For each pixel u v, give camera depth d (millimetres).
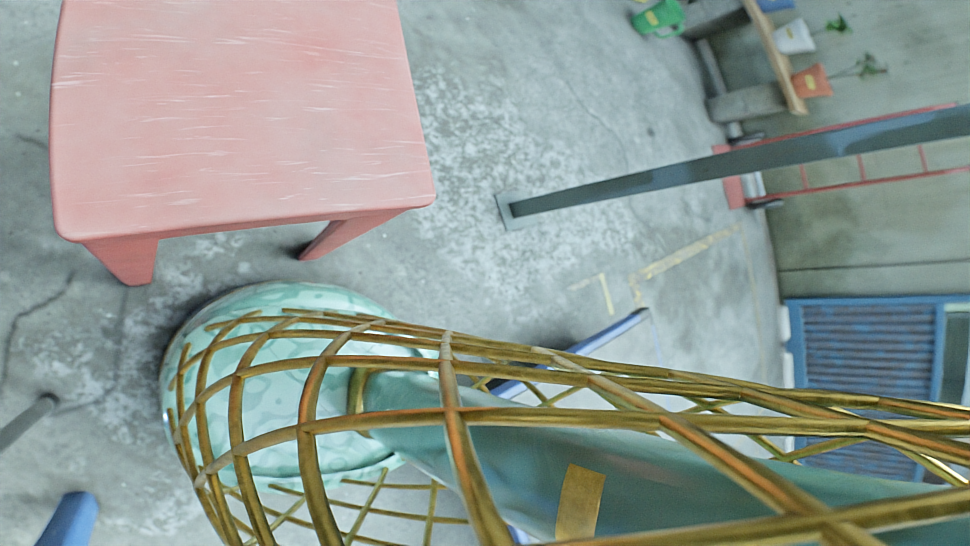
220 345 346
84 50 194
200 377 313
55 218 189
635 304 1304
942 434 100
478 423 150
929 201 1590
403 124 344
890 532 113
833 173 1939
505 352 286
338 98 309
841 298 2020
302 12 291
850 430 112
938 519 54
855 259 1981
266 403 482
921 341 1720
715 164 611
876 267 1885
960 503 53
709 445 105
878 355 1920
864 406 161
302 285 556
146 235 243
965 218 1467
